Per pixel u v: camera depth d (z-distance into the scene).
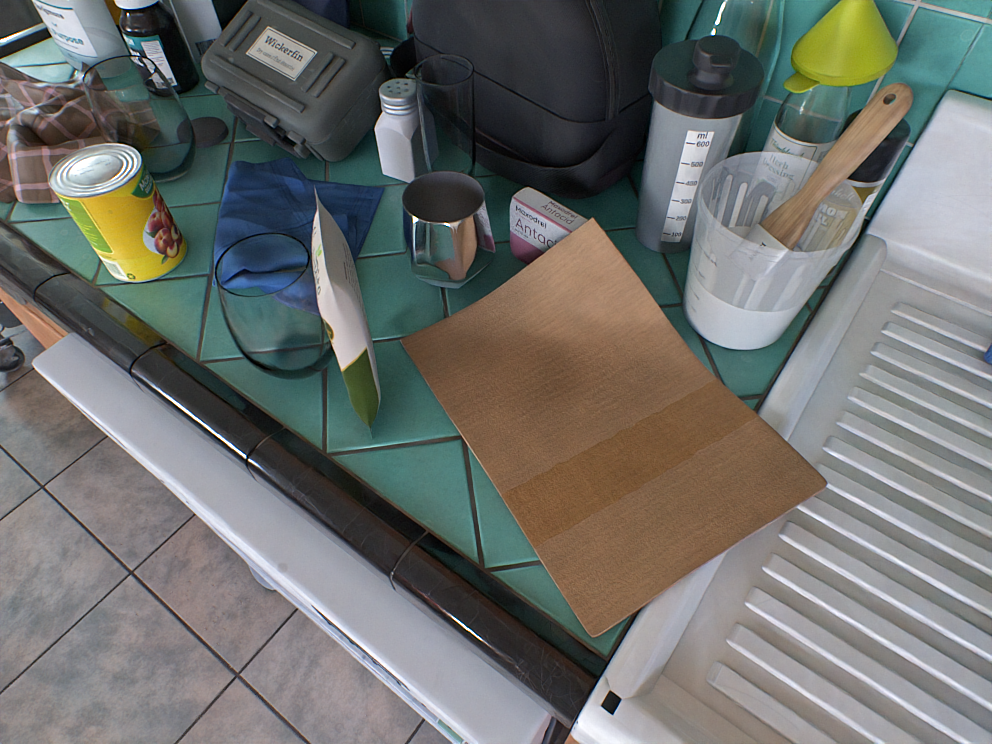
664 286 0.612
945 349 0.564
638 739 0.379
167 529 1.441
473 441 0.507
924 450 0.504
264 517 0.539
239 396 0.539
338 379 0.550
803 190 0.509
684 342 0.556
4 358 1.667
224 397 0.534
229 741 1.192
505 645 0.415
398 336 0.579
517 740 0.440
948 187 0.571
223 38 0.728
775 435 0.496
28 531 1.441
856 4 0.500
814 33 0.530
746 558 0.456
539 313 0.575
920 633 0.427
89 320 0.584
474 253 0.566
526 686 0.411
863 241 0.634
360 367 0.446
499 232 0.660
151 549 1.414
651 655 0.407
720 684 0.405
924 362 0.555
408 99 0.640
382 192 0.697
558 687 0.400
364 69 0.671
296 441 0.511
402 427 0.521
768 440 0.494
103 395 0.615
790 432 0.514
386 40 0.901
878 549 0.457
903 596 0.437
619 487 0.482
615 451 0.501
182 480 0.561
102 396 0.614
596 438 0.508
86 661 1.277
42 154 0.681
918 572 0.447
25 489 1.503
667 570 0.436
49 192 0.688
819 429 0.519
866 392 0.537
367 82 0.680
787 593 0.442
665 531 0.455
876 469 0.494
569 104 0.582
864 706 0.397
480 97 0.662
